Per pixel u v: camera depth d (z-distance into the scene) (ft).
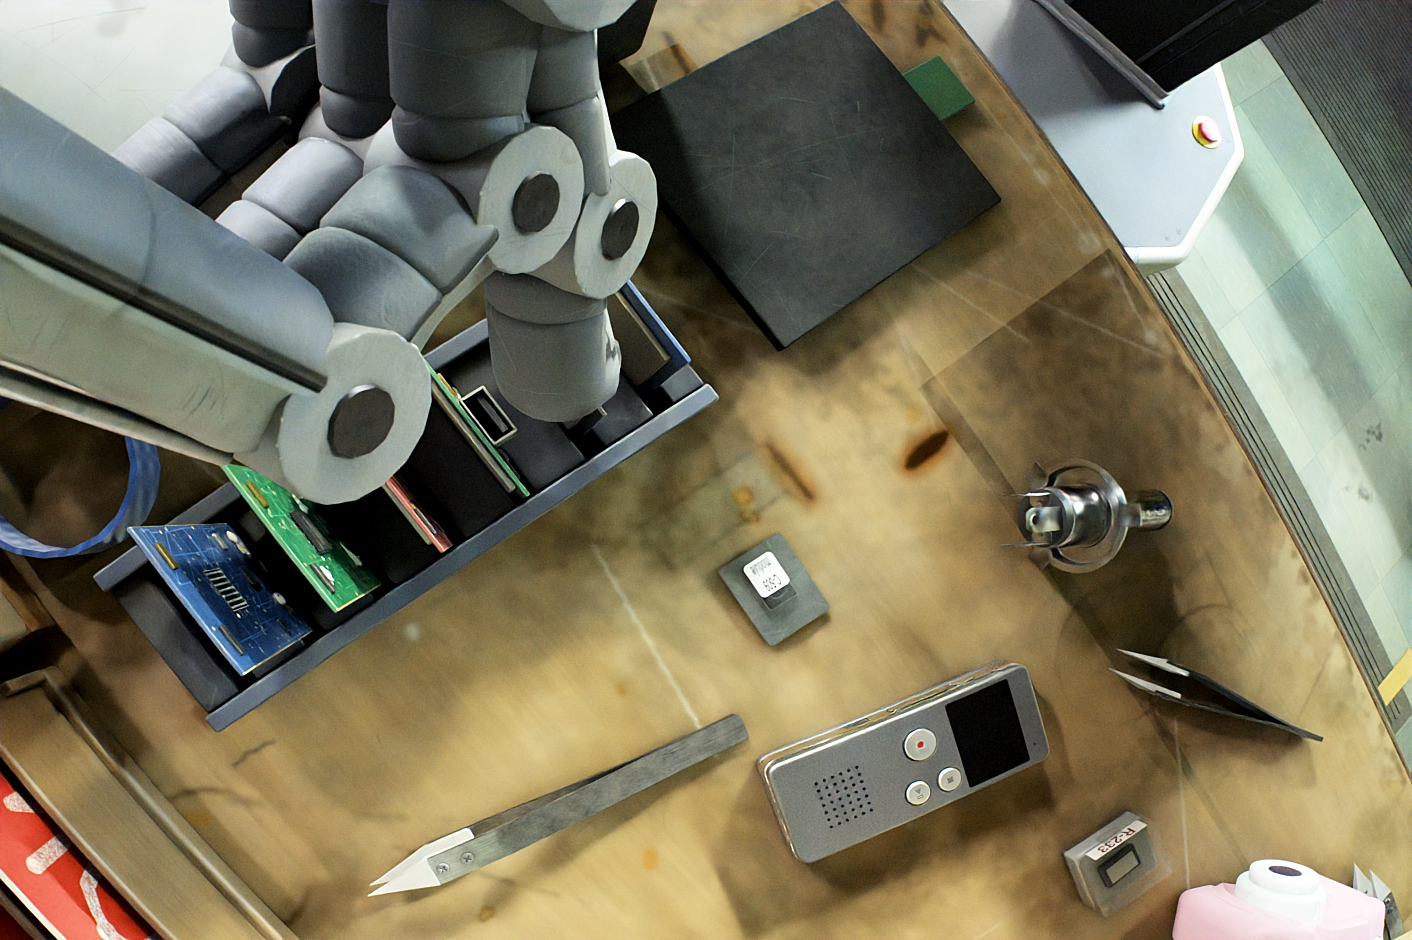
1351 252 4.431
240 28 0.267
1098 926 1.007
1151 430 1.041
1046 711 0.992
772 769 0.864
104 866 0.616
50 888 0.563
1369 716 1.135
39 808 0.618
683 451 0.899
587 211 0.281
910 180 0.943
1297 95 4.391
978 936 0.965
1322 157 4.412
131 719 0.759
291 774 0.795
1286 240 4.294
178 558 0.550
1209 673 1.055
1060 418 1.008
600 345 0.340
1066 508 0.872
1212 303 4.131
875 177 0.933
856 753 0.884
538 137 0.240
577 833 0.860
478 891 0.833
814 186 0.915
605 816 0.867
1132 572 1.027
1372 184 4.499
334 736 0.807
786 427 0.926
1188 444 1.055
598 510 0.876
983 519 0.978
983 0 2.892
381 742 0.818
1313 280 4.334
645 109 0.873
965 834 0.963
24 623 0.692
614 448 0.783
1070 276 1.020
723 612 0.903
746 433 0.915
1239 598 1.071
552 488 0.769
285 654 0.721
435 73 0.216
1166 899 1.034
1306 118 4.398
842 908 0.925
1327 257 4.374
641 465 0.888
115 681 0.757
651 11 0.792
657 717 0.883
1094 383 1.022
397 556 0.748
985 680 0.924
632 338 0.702
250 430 0.202
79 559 0.753
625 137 0.868
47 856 0.586
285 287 0.193
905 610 0.952
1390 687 4.390
